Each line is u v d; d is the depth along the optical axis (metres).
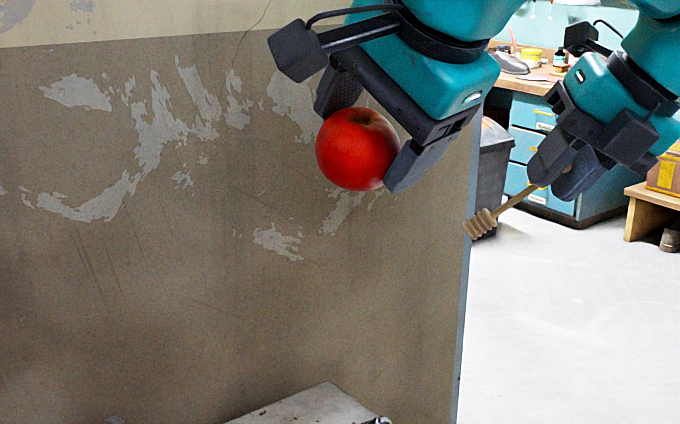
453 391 1.415
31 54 0.604
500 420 2.052
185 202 0.731
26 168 0.627
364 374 0.968
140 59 0.662
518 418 2.062
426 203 0.948
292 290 0.850
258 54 0.734
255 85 0.742
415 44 0.446
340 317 0.911
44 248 0.657
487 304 2.695
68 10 0.612
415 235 0.952
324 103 0.538
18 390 0.680
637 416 2.081
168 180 0.713
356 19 0.479
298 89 0.776
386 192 0.898
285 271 0.835
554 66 3.540
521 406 2.115
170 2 0.664
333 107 0.547
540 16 3.915
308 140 0.803
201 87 0.706
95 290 0.699
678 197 3.087
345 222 0.871
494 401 2.135
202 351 0.796
